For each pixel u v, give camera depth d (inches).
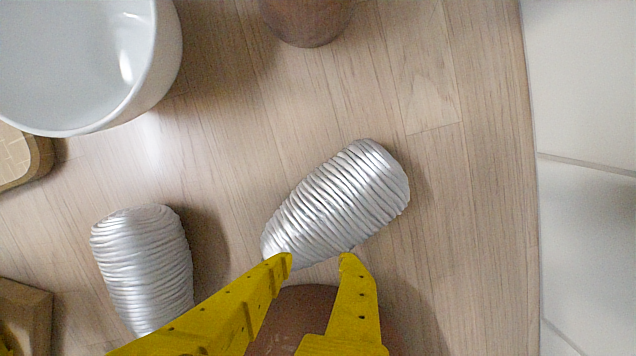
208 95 6.11
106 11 5.25
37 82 4.54
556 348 7.57
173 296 5.70
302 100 6.28
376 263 7.34
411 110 6.49
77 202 6.45
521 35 6.24
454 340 8.17
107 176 6.36
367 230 5.40
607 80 4.50
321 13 4.09
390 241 7.22
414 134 6.62
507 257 7.61
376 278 7.45
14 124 3.74
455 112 6.57
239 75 6.07
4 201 6.31
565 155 5.89
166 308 5.64
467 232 7.32
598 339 6.01
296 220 5.34
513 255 7.61
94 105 5.08
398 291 7.60
